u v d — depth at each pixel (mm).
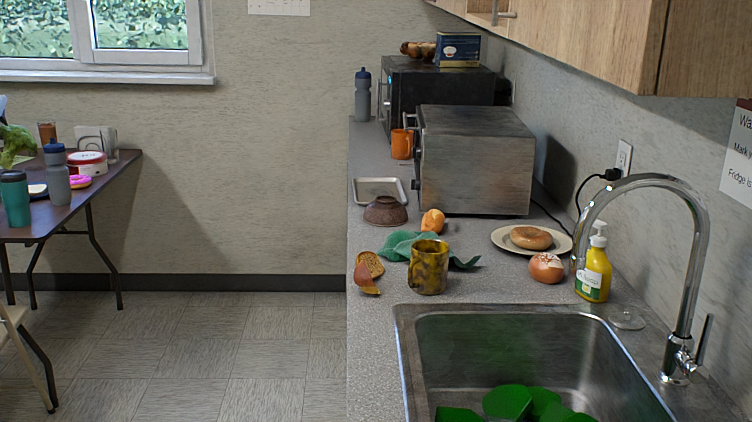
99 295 3345
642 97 1437
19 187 2138
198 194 3238
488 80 2498
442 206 1838
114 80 2972
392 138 2405
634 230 1472
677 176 1282
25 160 2909
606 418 1275
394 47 3039
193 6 2996
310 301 3335
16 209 2156
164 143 3149
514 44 2554
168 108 3094
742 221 1070
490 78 2496
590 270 1380
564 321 1357
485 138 1772
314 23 2991
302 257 3369
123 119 3104
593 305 1379
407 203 1966
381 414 1032
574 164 1866
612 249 1593
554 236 1705
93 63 3085
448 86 2495
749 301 1049
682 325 1096
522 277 1507
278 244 3340
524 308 1363
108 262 3124
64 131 3113
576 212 1846
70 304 3251
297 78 3070
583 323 1354
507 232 1725
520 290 1445
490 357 1372
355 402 1059
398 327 1276
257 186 3236
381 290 1430
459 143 1778
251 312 3215
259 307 3264
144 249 3324
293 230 3318
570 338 1367
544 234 1649
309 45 3022
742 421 1036
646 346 1234
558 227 1808
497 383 1389
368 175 2224
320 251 3361
